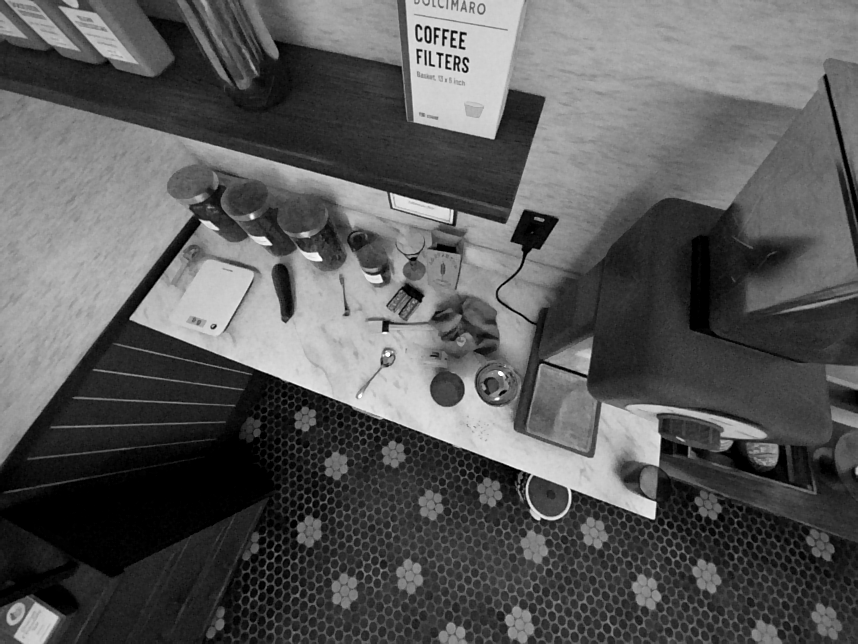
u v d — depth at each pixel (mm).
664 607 1282
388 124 409
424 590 1314
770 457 972
